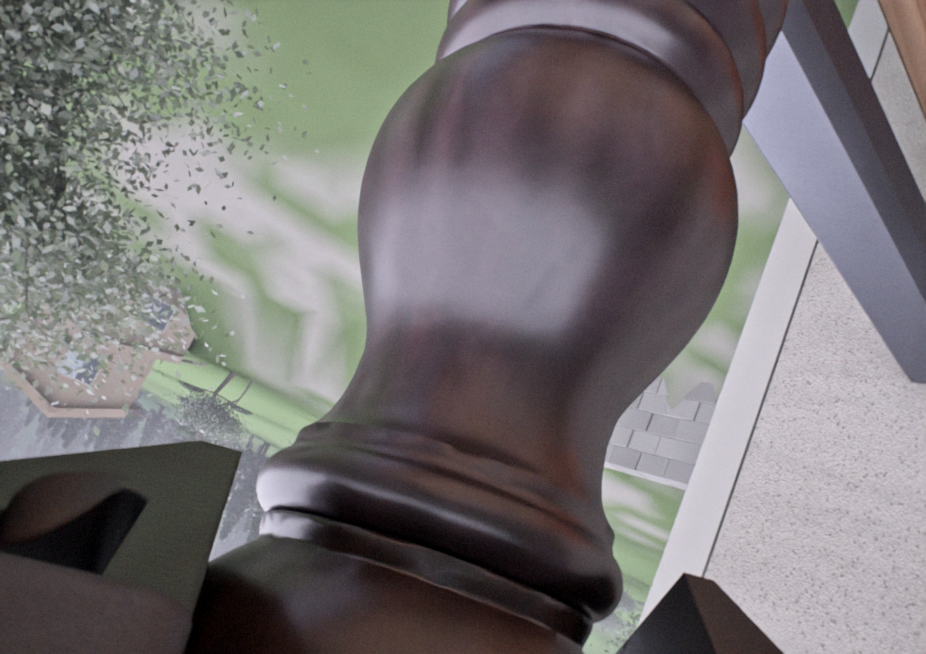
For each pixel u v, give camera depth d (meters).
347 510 0.073
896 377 0.543
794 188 0.374
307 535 0.076
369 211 0.098
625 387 0.093
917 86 0.342
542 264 0.084
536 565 0.073
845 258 0.414
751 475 0.580
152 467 0.059
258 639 0.064
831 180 0.356
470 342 0.084
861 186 0.351
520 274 0.084
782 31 0.285
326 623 0.064
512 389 0.082
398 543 0.072
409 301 0.089
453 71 0.093
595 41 0.093
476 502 0.072
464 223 0.086
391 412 0.081
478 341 0.084
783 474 0.564
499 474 0.075
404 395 0.082
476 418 0.080
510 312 0.085
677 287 0.090
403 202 0.091
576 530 0.077
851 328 0.581
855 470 0.532
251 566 0.073
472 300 0.085
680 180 0.088
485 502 0.072
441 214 0.087
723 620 0.079
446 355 0.084
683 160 0.088
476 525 0.071
